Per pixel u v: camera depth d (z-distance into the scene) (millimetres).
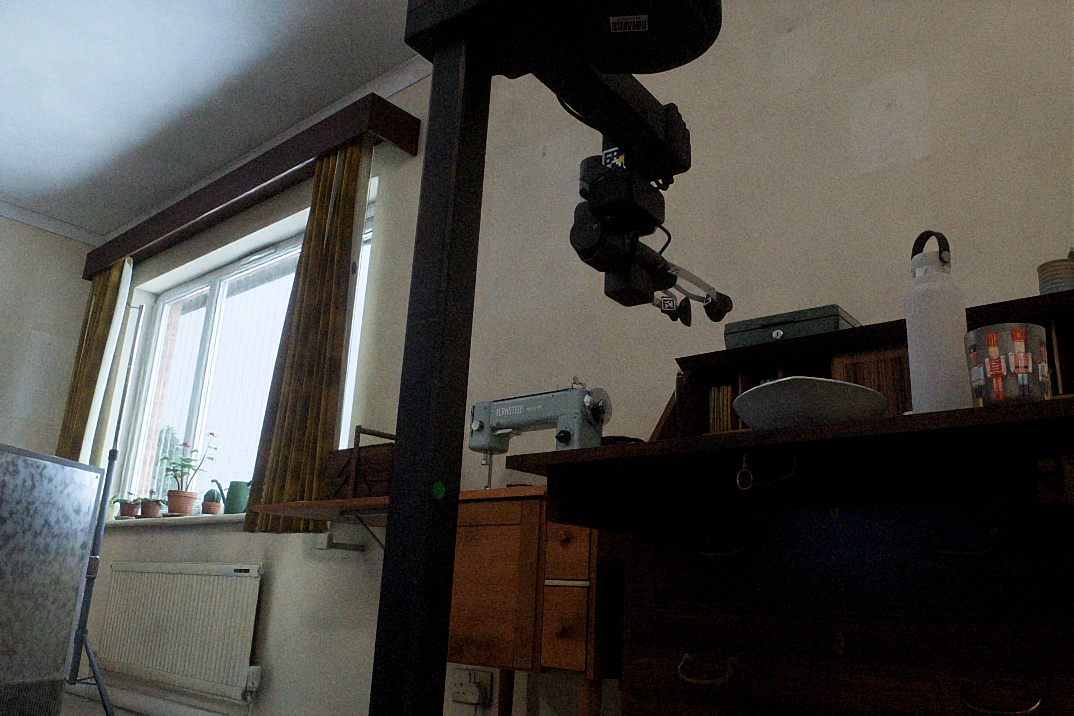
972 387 945
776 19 2190
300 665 2843
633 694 1463
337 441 2845
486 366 2596
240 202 3879
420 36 685
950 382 1048
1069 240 1601
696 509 1471
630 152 866
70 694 3901
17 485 2224
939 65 1862
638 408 2178
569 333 2402
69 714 3325
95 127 3802
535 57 705
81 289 4904
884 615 1226
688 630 1424
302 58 3241
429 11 680
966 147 1777
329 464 2604
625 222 893
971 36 1828
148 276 4546
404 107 3265
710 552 1396
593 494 1401
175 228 3875
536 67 718
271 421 3019
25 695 2248
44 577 2313
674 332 2162
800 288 1956
